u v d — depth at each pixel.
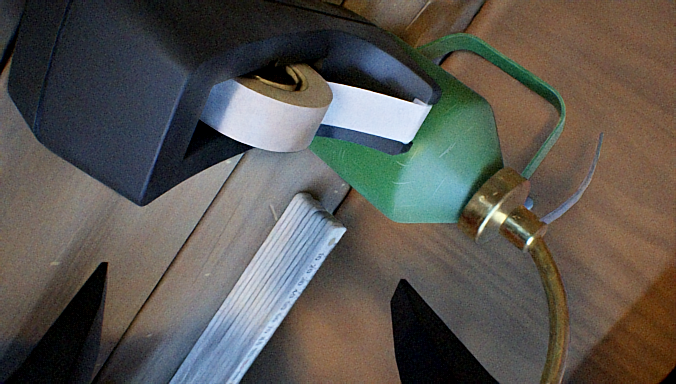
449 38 0.360
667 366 0.360
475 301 0.410
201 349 0.435
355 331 0.446
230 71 0.204
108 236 0.303
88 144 0.196
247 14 0.219
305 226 0.401
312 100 0.237
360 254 0.448
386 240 0.440
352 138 0.304
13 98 0.213
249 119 0.224
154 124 0.183
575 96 0.391
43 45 0.196
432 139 0.309
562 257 0.388
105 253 0.310
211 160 0.235
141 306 0.362
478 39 0.355
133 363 0.396
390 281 0.437
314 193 0.424
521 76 0.348
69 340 0.141
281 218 0.409
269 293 0.411
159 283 0.363
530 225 0.314
